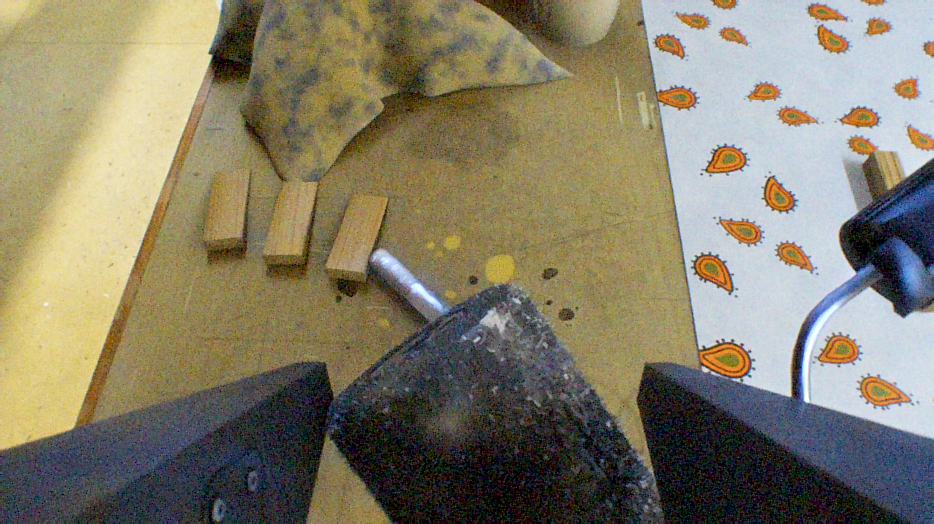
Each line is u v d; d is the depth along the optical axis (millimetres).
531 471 102
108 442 66
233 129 580
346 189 540
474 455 101
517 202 528
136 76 1802
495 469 101
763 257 493
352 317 475
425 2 561
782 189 528
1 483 54
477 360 103
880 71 600
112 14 1956
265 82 540
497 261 498
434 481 103
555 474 103
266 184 545
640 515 109
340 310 478
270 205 533
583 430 109
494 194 533
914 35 627
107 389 449
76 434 69
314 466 113
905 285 115
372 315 475
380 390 103
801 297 474
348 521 399
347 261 486
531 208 525
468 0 590
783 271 486
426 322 472
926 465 57
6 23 1948
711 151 551
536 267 495
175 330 473
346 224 512
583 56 621
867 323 461
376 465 106
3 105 1754
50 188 1591
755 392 91
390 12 562
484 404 102
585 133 567
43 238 1509
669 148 554
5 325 1387
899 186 126
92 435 69
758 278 483
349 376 450
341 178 546
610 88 597
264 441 88
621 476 110
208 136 576
